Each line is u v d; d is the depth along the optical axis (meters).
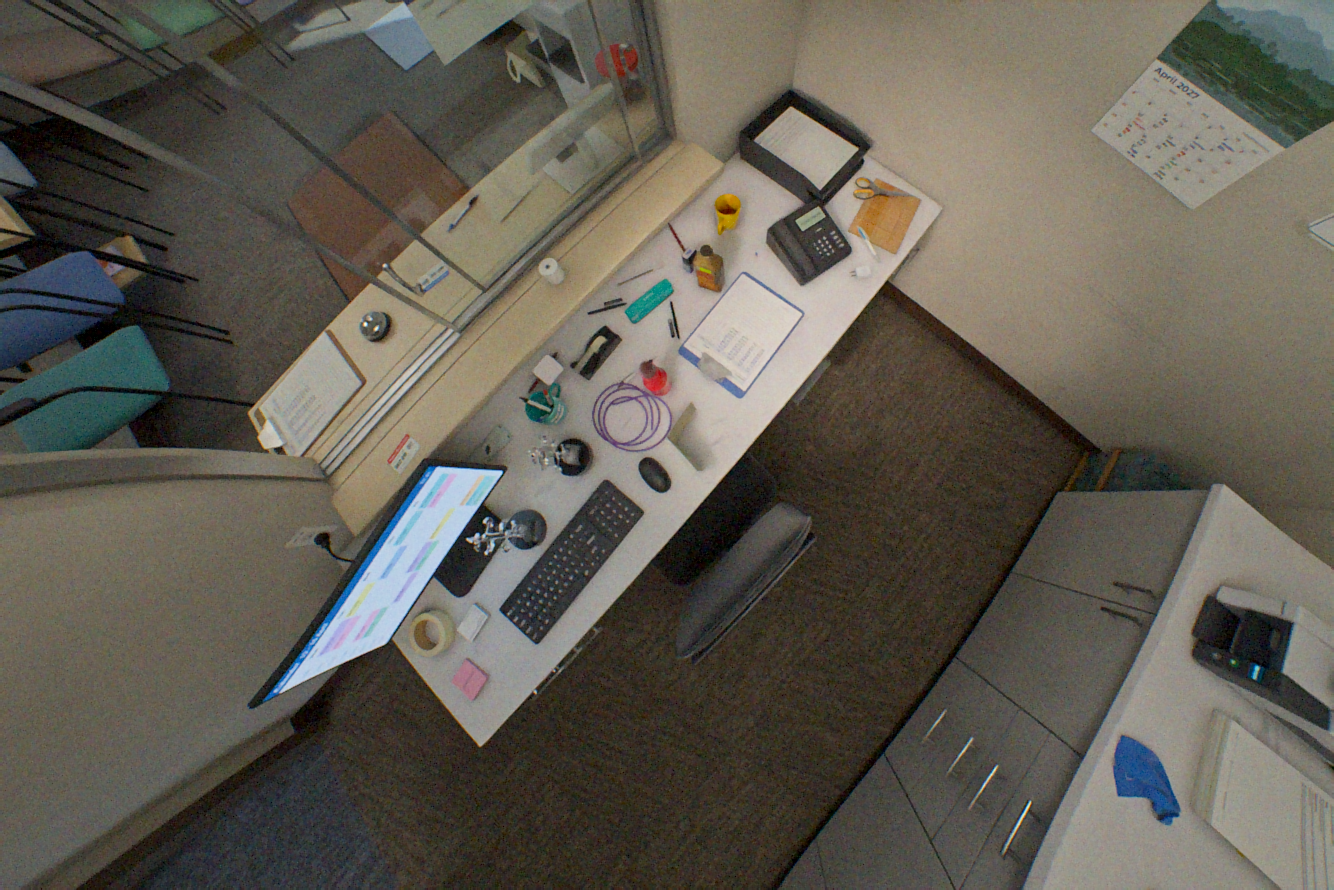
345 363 1.040
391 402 1.011
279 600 0.969
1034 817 0.833
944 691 1.446
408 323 1.087
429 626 1.024
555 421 1.180
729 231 1.428
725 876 1.351
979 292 1.685
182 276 2.063
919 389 2.016
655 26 0.932
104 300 1.619
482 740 0.935
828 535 1.805
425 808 1.391
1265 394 1.042
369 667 1.552
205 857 1.352
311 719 1.443
